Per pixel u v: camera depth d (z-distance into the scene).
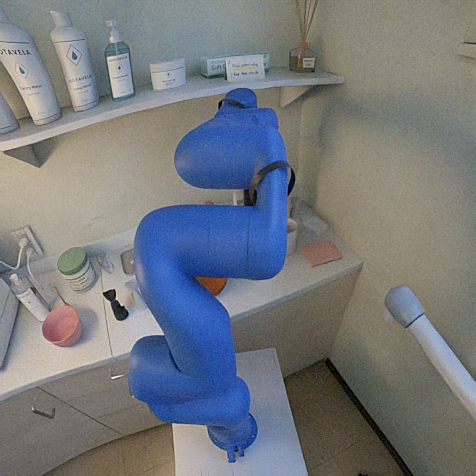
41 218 0.788
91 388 0.735
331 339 1.302
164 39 0.675
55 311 0.700
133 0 0.575
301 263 0.958
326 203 1.078
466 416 0.656
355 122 0.803
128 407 0.900
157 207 0.998
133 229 0.987
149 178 0.920
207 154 0.341
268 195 0.317
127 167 0.859
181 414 0.404
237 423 0.423
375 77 0.669
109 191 0.873
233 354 0.373
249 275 0.320
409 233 0.744
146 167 0.892
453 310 0.652
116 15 0.578
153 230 0.307
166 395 0.361
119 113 0.563
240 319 0.848
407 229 0.747
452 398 0.695
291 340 1.100
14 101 0.577
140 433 1.139
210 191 1.065
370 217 0.877
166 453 1.079
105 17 0.570
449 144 0.547
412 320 0.421
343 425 1.211
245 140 0.338
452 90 0.490
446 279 0.658
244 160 0.340
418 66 0.540
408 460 0.968
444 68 0.486
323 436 1.173
